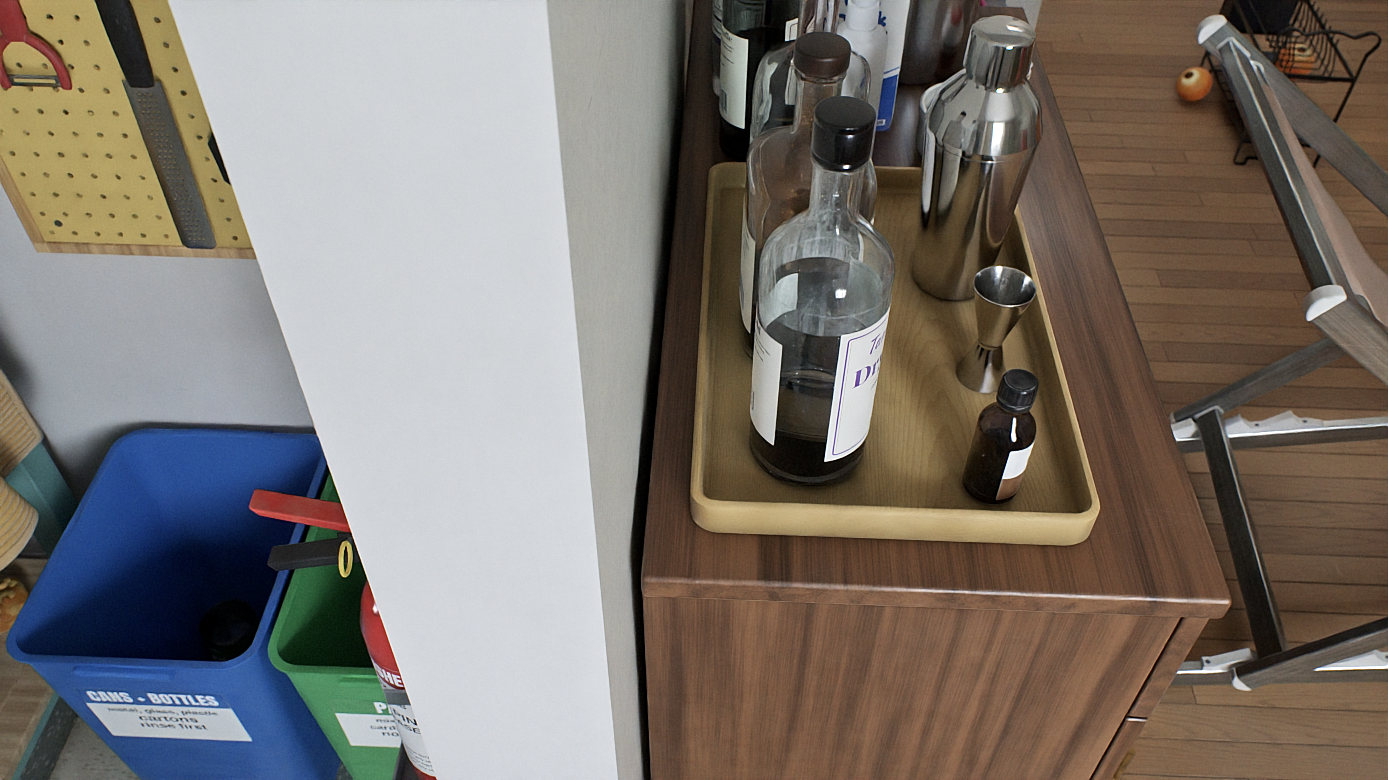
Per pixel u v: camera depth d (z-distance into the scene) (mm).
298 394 1426
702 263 952
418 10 351
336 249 421
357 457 506
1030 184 1038
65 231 1224
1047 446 797
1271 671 1565
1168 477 788
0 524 1161
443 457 504
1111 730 853
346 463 510
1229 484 1799
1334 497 1940
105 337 1368
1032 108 792
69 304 1331
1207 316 2272
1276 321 2263
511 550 552
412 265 425
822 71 698
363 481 518
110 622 1411
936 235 866
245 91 374
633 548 791
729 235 967
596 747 695
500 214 406
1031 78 1174
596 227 501
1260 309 2288
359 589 1479
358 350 458
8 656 1501
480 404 478
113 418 1473
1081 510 748
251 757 1385
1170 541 748
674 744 897
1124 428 821
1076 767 897
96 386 1431
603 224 529
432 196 402
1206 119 2798
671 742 895
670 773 934
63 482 1484
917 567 732
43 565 1605
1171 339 2222
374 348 457
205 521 1558
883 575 727
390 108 377
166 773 1432
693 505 742
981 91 784
